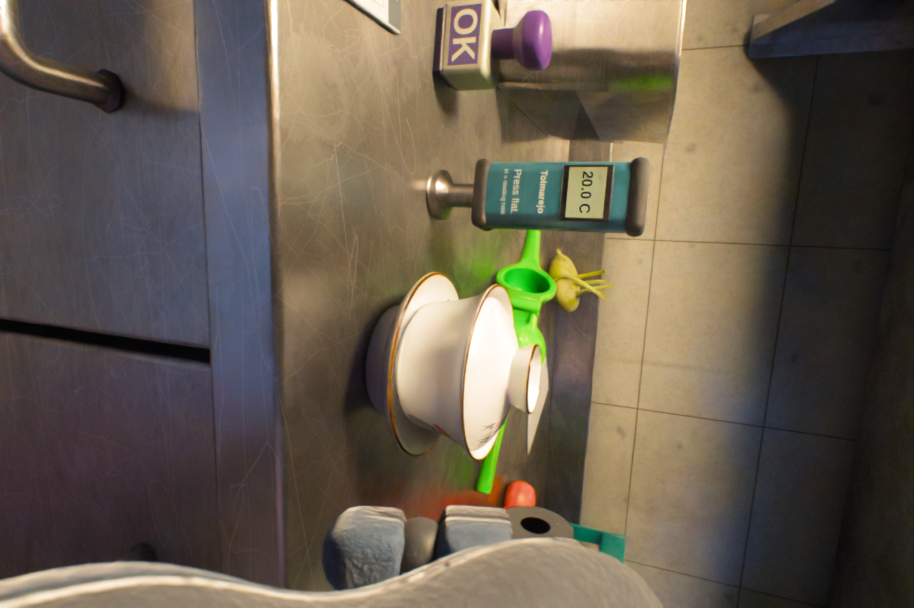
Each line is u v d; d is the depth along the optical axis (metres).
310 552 0.250
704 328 0.862
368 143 0.265
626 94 0.427
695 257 0.851
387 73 0.277
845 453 0.819
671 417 0.902
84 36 0.242
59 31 0.248
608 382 0.930
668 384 0.895
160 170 0.236
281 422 0.221
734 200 0.819
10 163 0.271
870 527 0.734
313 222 0.228
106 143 0.246
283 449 0.224
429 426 0.281
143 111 0.234
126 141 0.241
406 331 0.278
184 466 0.259
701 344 0.868
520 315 0.473
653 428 0.915
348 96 0.244
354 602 0.052
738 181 0.813
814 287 0.800
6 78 0.264
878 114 0.741
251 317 0.216
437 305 0.288
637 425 0.924
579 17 0.403
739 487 0.881
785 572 0.876
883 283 0.769
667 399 0.900
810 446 0.835
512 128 0.521
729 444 0.876
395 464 0.333
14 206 0.275
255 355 0.219
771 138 0.790
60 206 0.263
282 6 0.197
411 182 0.316
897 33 0.715
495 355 0.263
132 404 0.266
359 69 0.251
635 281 0.889
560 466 0.949
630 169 0.299
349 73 0.243
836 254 0.784
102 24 0.236
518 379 0.268
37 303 0.279
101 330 0.266
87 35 0.241
